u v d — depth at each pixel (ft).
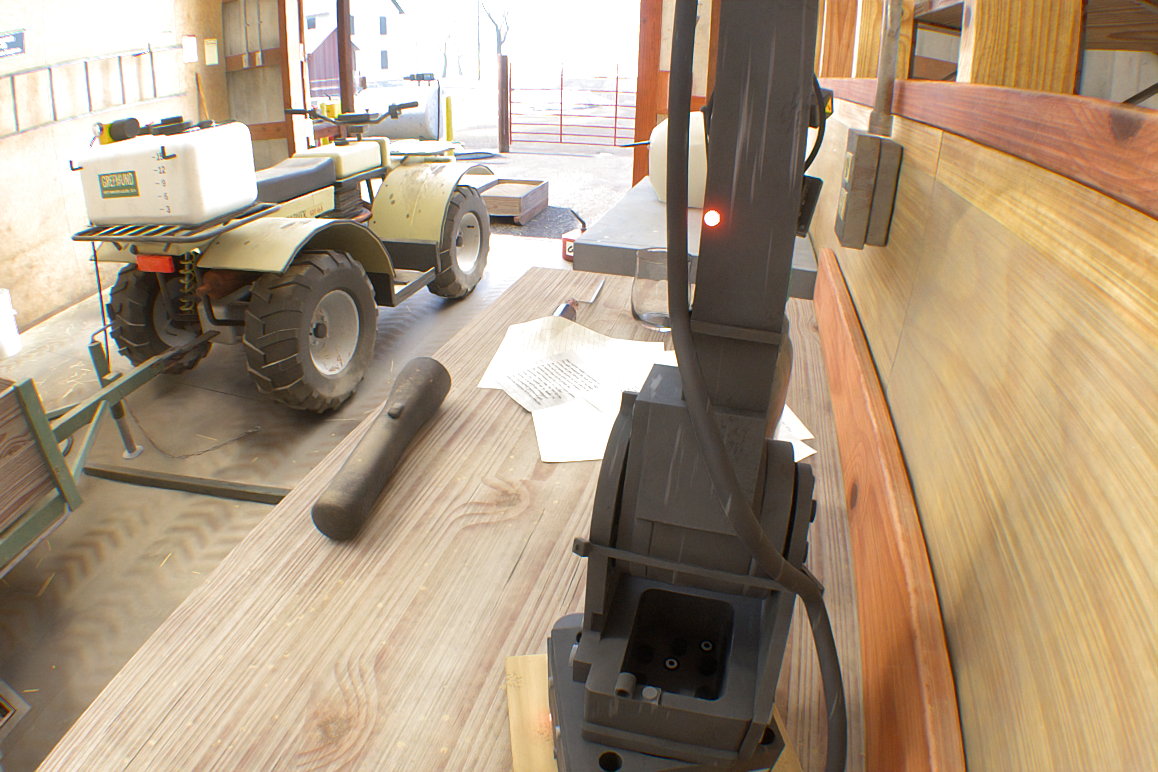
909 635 0.966
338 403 7.527
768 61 0.590
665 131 4.577
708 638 0.943
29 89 8.663
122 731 0.958
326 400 7.224
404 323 10.135
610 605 0.888
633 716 0.766
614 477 0.763
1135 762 0.368
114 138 5.752
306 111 9.509
